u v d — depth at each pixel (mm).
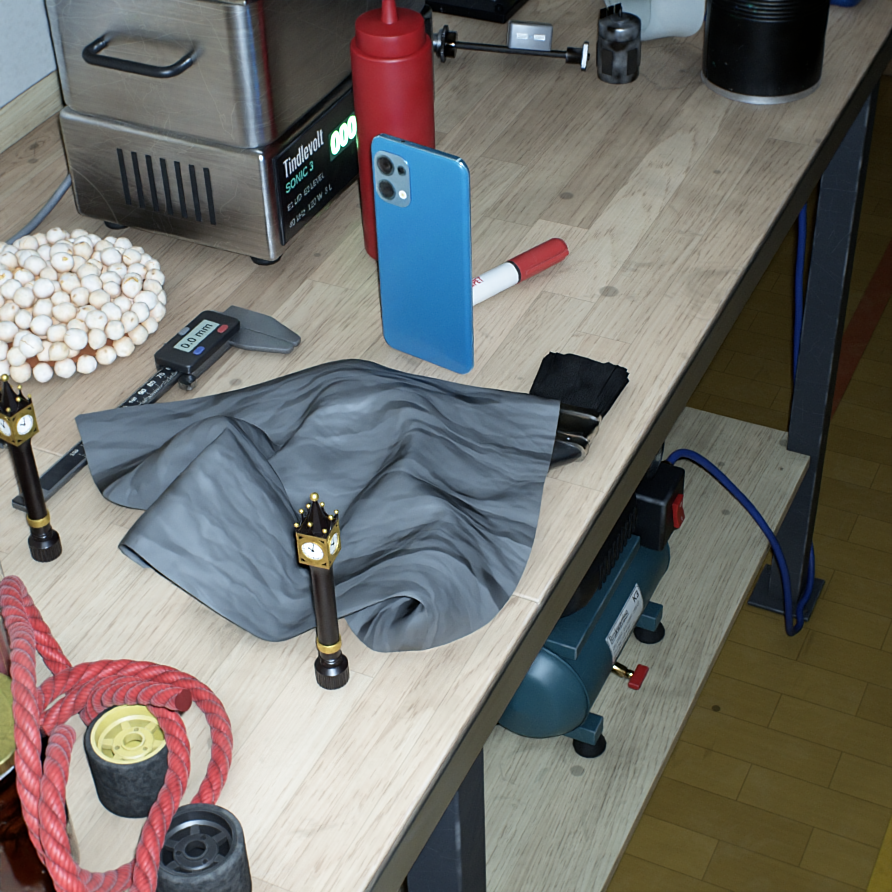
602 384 1056
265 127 1123
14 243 1186
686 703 1677
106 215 1224
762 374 2521
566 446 1009
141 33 1108
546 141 1334
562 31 1491
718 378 2516
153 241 1233
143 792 802
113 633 914
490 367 1097
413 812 816
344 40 1188
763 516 1895
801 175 1285
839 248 1795
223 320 1124
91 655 902
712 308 1143
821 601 2137
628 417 1051
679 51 1453
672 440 2007
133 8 1098
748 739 1961
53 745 711
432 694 872
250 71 1094
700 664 1719
